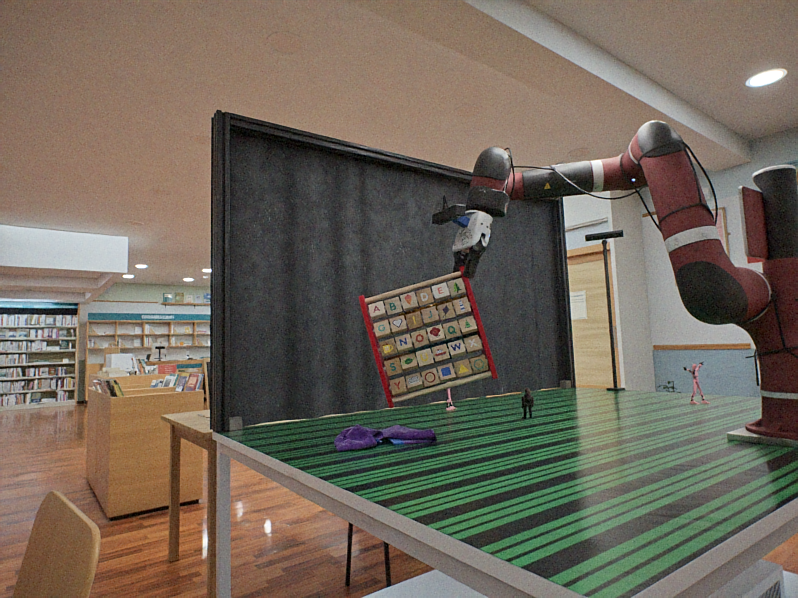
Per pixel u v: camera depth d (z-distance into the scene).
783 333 1.097
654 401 1.835
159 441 3.409
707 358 4.708
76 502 3.641
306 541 2.760
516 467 0.938
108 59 2.942
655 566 0.514
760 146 4.425
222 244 1.534
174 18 2.601
